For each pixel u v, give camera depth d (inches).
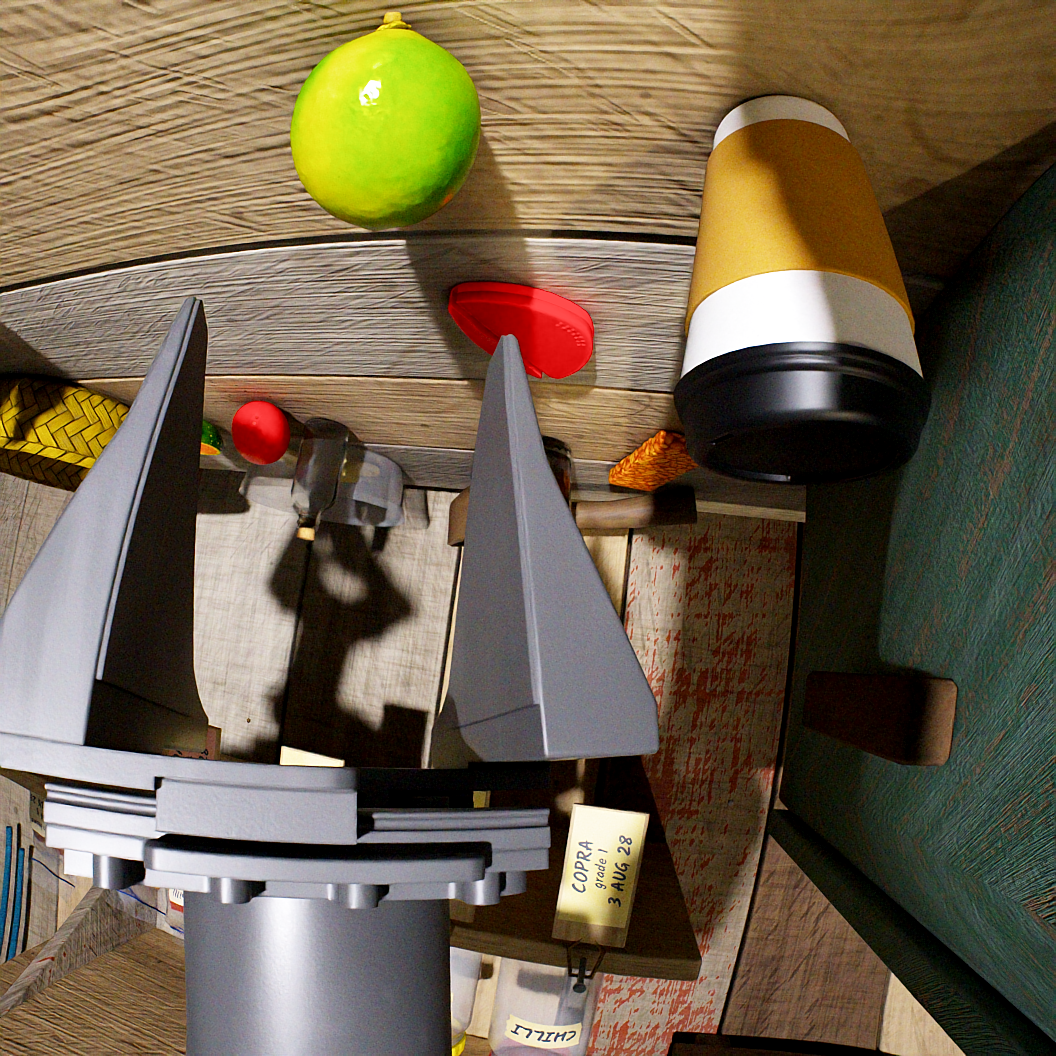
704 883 24.80
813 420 4.65
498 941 15.25
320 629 30.38
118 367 17.20
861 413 4.51
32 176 8.05
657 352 12.72
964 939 5.64
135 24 5.41
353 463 24.53
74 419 18.30
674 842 25.46
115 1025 20.00
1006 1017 5.04
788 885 23.99
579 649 3.90
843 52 4.84
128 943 26.25
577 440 19.16
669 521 22.32
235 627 31.29
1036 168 5.53
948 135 5.42
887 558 10.37
